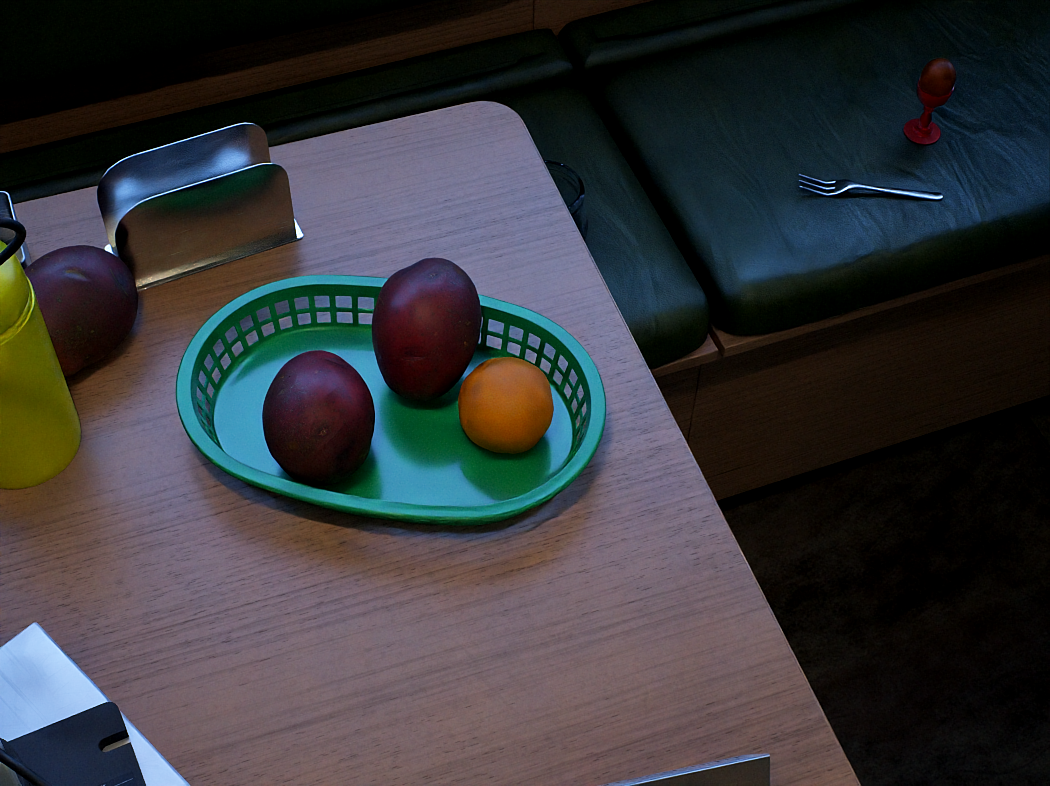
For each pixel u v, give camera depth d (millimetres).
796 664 876
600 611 895
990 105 1594
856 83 1612
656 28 1666
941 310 1629
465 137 1136
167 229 1013
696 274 1493
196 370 960
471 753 841
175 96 1648
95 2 1453
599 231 1479
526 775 833
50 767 807
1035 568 1792
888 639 1732
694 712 857
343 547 919
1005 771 1639
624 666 874
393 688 864
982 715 1678
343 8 1561
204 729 847
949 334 1673
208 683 864
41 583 902
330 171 1112
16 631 882
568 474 912
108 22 1472
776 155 1545
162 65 1611
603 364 1007
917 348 1671
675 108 1586
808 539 1812
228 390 988
